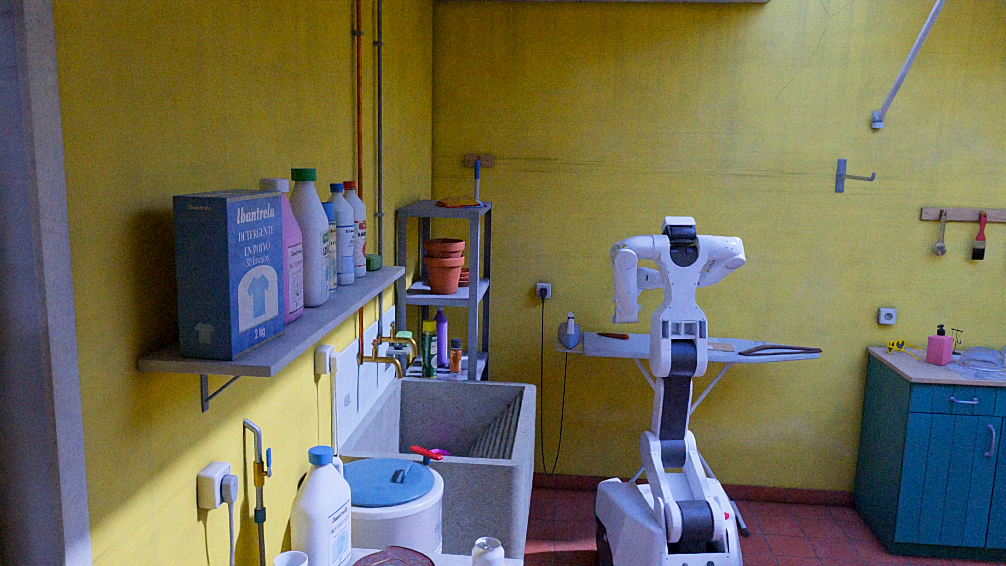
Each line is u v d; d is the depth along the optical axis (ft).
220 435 5.491
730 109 12.825
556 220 13.388
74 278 3.796
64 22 3.651
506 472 8.037
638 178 13.145
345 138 8.242
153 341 4.546
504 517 8.123
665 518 10.267
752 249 13.171
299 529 5.743
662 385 10.811
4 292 3.581
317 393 7.630
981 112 12.488
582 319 13.636
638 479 14.008
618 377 13.752
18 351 3.624
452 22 12.992
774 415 13.614
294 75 6.669
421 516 6.875
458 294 11.158
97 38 3.906
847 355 13.326
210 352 4.382
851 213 12.928
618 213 13.273
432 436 10.887
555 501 13.687
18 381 3.650
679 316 10.605
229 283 4.294
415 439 10.917
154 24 4.427
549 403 13.947
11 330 3.610
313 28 7.106
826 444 13.617
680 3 12.620
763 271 13.216
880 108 12.614
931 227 12.852
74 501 3.791
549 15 12.834
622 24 12.755
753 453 13.762
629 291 10.660
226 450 5.599
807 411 13.550
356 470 7.295
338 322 5.545
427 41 12.604
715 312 13.406
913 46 11.291
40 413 3.668
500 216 13.463
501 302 13.716
